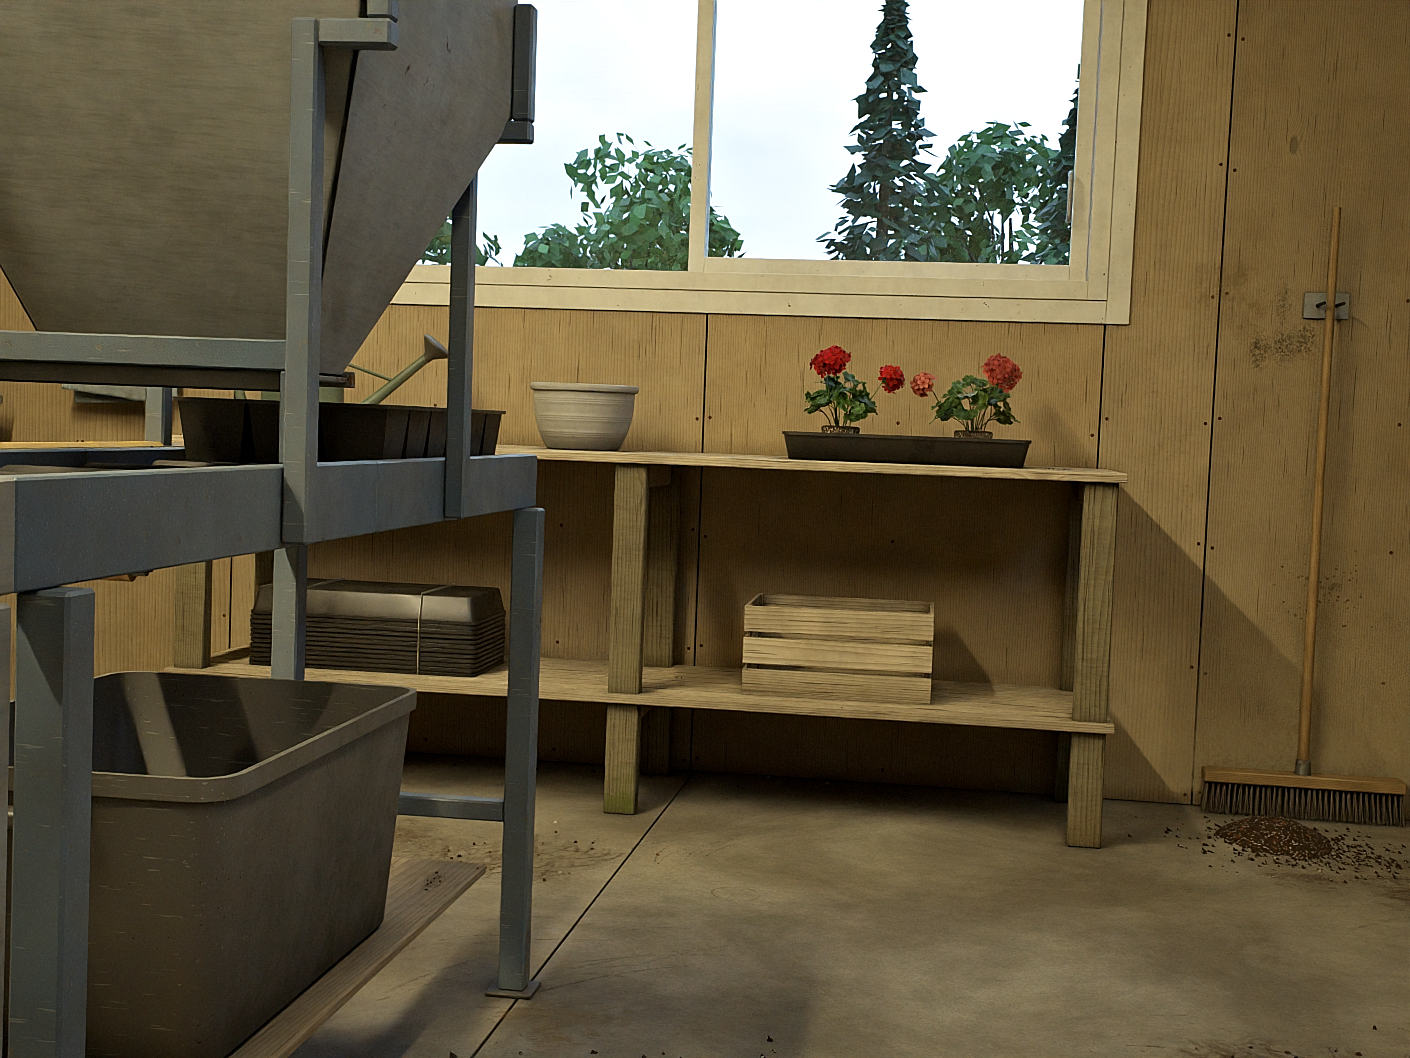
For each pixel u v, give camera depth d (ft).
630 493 12.357
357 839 6.241
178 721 6.910
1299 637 13.410
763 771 14.070
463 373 6.983
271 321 5.796
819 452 12.467
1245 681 13.487
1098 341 13.501
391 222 6.107
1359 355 13.232
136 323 5.876
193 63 5.375
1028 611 13.694
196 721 6.899
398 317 14.295
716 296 13.885
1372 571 13.307
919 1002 8.641
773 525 13.946
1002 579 13.709
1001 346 13.609
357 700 6.809
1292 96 13.198
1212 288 13.358
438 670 12.971
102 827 5.045
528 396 14.175
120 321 5.881
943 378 13.687
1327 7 13.128
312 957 5.925
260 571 14.323
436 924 9.648
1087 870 11.415
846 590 13.891
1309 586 13.204
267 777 5.249
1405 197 13.123
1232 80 13.273
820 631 12.518
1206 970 9.366
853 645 12.494
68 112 5.520
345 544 14.469
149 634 14.761
